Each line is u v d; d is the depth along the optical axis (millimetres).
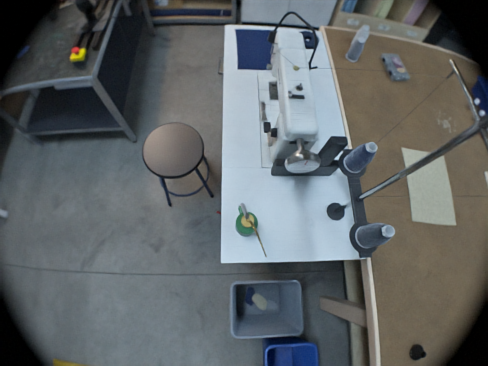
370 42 1219
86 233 1548
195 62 2086
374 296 795
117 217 1599
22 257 1453
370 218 886
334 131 1002
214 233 1610
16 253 1456
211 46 2165
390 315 775
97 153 1742
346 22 2138
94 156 1733
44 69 1113
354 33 1232
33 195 1601
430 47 1273
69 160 1709
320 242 845
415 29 2117
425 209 913
